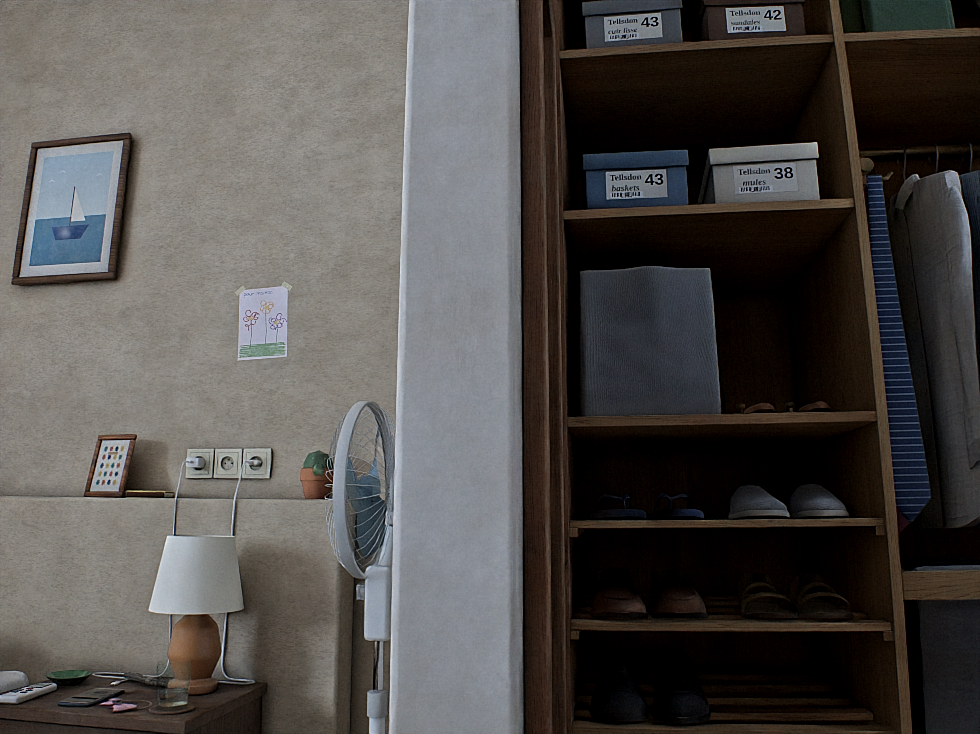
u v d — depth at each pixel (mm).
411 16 1016
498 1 1000
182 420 2148
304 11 2370
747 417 1377
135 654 1908
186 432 2139
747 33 1544
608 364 1460
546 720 852
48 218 2322
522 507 903
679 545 1887
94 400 2199
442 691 835
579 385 1571
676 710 1319
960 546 1794
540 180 983
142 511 1983
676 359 1450
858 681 1451
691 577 1868
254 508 1942
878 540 1343
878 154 1716
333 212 2212
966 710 1365
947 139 1880
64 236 2301
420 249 944
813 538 1766
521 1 1041
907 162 2000
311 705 1824
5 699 1543
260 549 1919
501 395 893
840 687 1564
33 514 2025
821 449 1691
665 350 1451
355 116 2267
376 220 2188
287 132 2288
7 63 2503
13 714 1517
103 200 2306
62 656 1934
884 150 1713
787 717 1388
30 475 2181
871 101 1715
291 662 1851
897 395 1431
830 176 1567
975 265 1514
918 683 1496
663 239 1605
